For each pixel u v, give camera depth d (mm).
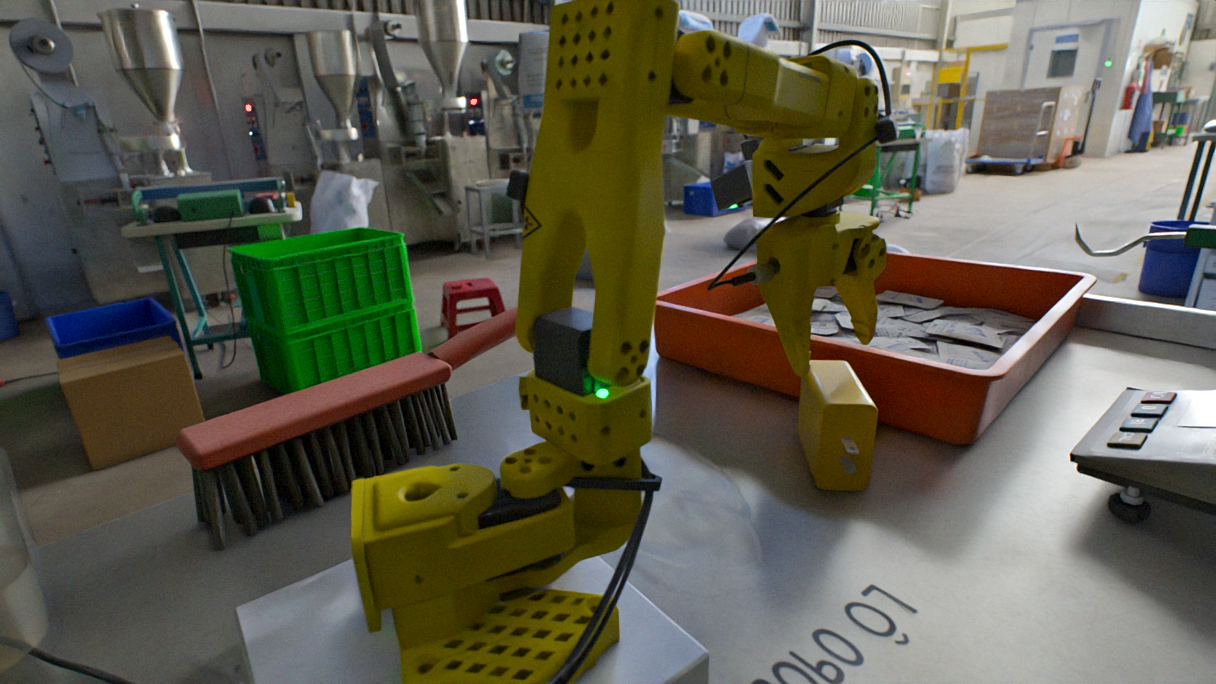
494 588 255
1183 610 280
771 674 259
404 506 232
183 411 2217
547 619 247
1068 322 571
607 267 224
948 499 367
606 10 216
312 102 4930
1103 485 372
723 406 497
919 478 389
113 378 2056
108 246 3815
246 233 2697
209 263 3914
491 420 494
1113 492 365
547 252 251
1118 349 567
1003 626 277
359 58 5080
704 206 6534
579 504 278
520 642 237
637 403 250
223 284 3995
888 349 539
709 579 314
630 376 235
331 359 2582
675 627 262
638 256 223
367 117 4921
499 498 249
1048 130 8687
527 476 243
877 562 320
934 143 7257
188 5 4259
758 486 389
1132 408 396
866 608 291
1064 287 604
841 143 326
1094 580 300
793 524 352
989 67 12490
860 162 325
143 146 3594
